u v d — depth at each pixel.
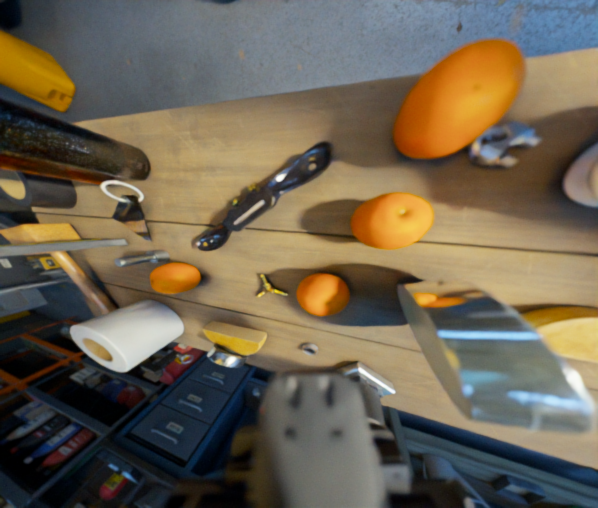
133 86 0.963
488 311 0.102
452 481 0.089
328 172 0.180
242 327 0.321
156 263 0.318
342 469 0.057
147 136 0.221
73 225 0.343
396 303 0.217
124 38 0.879
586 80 0.115
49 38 0.987
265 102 0.171
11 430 1.429
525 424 0.087
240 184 0.212
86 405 1.641
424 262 0.189
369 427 0.108
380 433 0.105
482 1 0.548
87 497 1.119
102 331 0.273
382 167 0.165
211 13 0.745
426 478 0.095
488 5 0.548
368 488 0.054
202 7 0.745
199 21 0.767
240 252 0.254
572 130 0.125
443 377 0.129
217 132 0.195
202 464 1.159
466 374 0.091
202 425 1.166
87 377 1.678
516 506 1.129
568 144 0.128
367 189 0.176
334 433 0.065
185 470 0.953
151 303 0.356
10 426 1.441
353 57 0.678
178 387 1.411
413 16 0.598
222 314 0.324
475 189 0.153
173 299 0.349
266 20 0.705
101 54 0.942
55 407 1.359
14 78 0.919
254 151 0.192
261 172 0.199
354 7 0.627
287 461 0.059
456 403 0.120
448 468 1.093
